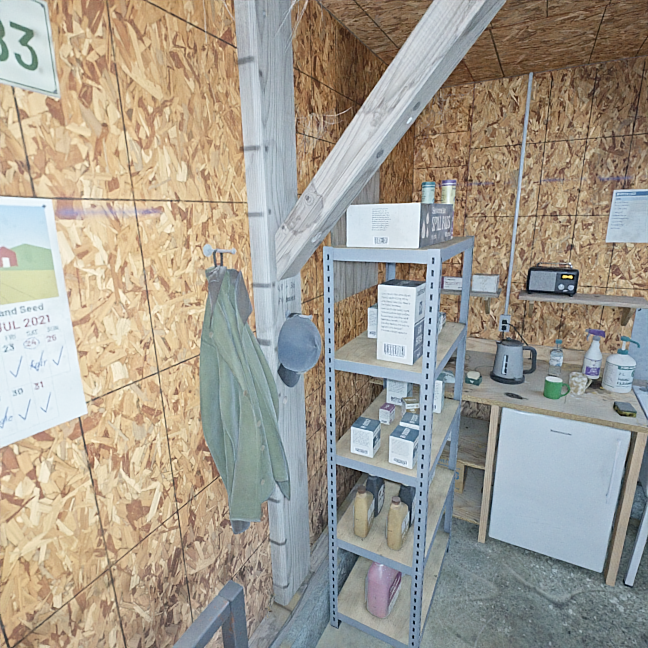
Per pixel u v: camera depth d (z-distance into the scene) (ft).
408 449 4.848
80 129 2.504
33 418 2.426
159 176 3.051
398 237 4.319
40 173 2.333
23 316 2.327
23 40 2.182
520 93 7.514
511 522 7.194
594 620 6.061
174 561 3.631
